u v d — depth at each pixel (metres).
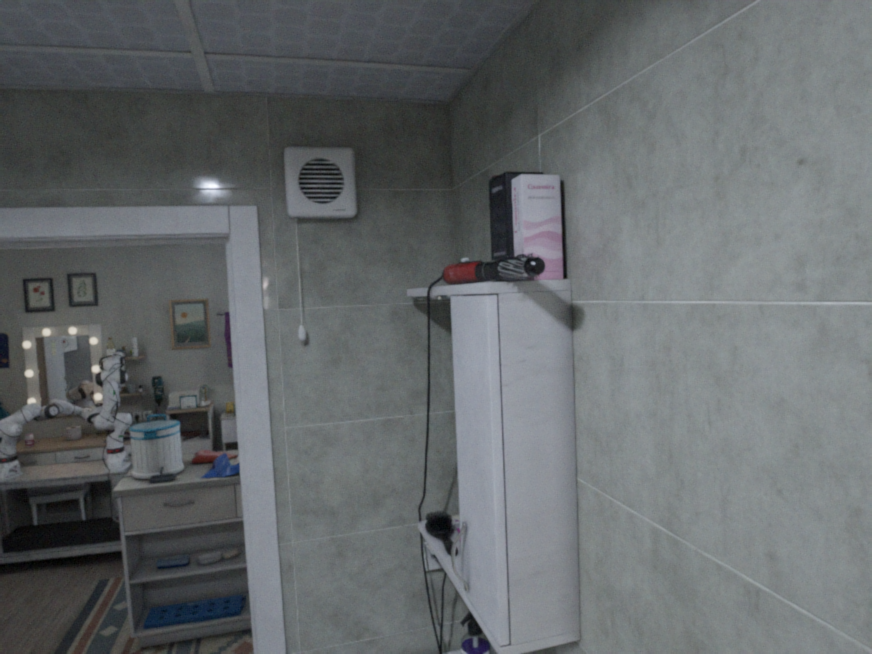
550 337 0.955
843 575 0.507
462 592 1.150
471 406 1.029
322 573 1.508
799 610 0.555
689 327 0.690
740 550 0.627
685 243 0.688
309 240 1.465
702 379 0.673
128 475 3.166
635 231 0.782
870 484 0.479
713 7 0.618
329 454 1.501
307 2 0.980
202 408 4.884
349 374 1.507
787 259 0.549
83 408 4.713
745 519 0.618
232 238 1.400
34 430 4.850
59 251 4.848
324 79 1.337
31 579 3.876
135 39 1.079
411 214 1.534
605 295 0.864
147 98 1.348
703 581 0.687
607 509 0.891
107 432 4.877
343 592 1.526
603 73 0.832
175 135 1.369
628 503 0.834
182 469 3.226
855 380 0.488
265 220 1.434
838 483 0.509
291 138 1.442
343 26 1.076
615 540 0.873
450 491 1.596
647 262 0.761
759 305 0.586
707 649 0.685
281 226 1.445
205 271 5.176
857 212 0.478
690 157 0.670
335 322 1.491
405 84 1.394
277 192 1.439
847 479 0.500
